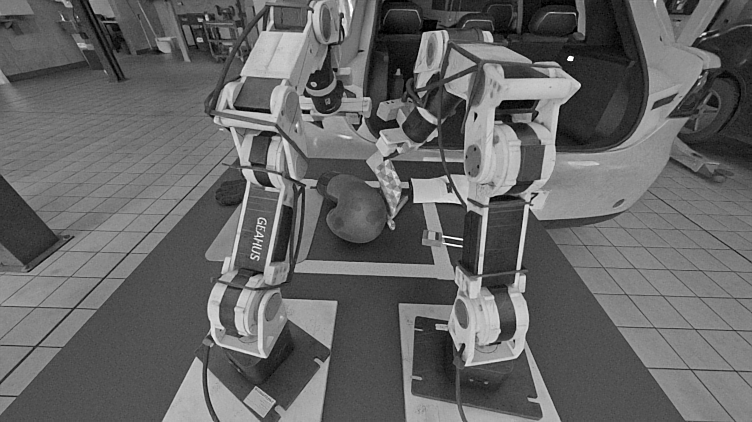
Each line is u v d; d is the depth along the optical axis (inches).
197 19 314.48
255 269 14.43
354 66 45.56
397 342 18.79
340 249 25.78
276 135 14.11
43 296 57.47
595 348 18.67
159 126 135.13
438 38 14.56
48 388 16.26
